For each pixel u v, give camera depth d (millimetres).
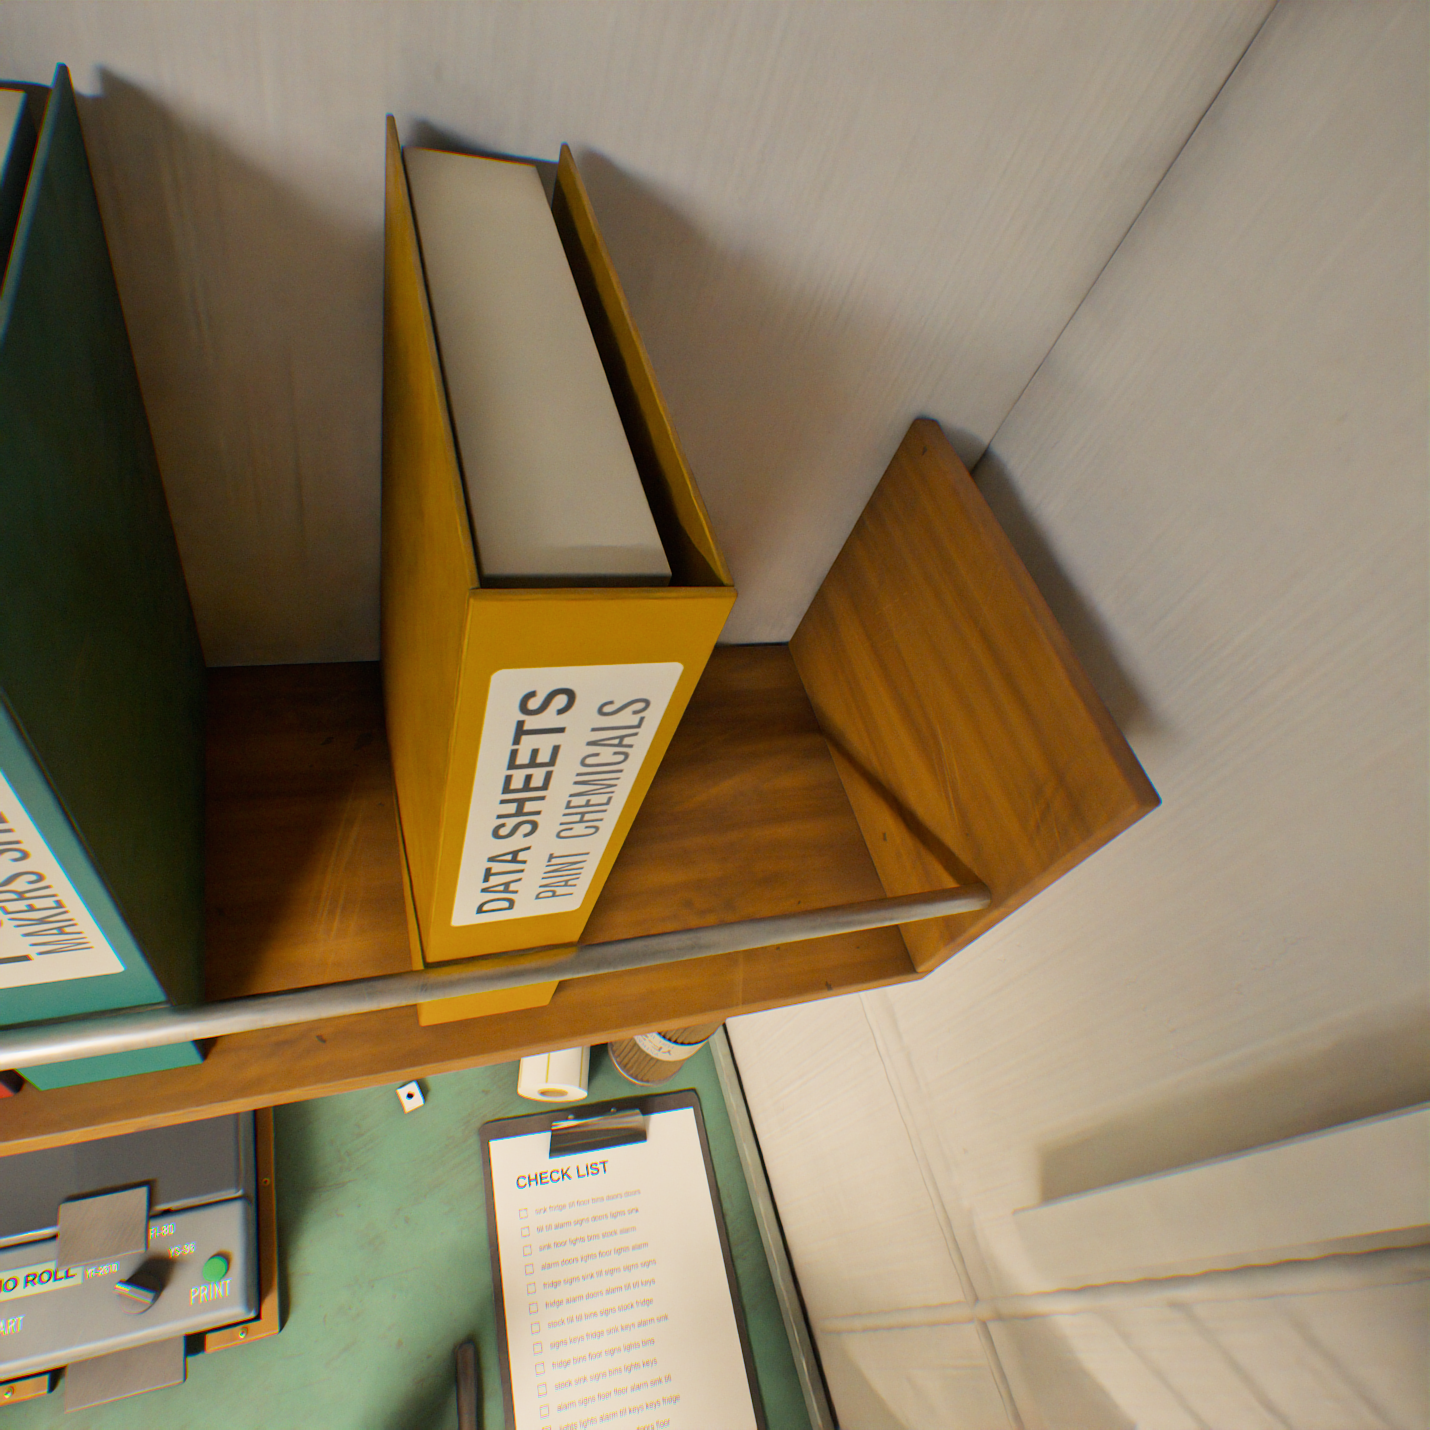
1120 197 421
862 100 355
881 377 477
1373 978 359
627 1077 920
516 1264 824
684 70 330
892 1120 696
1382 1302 362
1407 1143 305
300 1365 745
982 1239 602
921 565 501
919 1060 658
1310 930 382
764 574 592
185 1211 714
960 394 502
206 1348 725
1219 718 416
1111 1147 493
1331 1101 378
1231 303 395
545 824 296
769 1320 857
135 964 305
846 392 480
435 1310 792
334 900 466
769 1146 910
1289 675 383
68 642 240
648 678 240
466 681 221
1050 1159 538
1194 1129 442
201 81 296
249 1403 723
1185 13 357
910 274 428
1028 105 373
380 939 461
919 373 481
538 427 246
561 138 339
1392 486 340
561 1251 839
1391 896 351
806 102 351
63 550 241
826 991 512
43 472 227
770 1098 901
